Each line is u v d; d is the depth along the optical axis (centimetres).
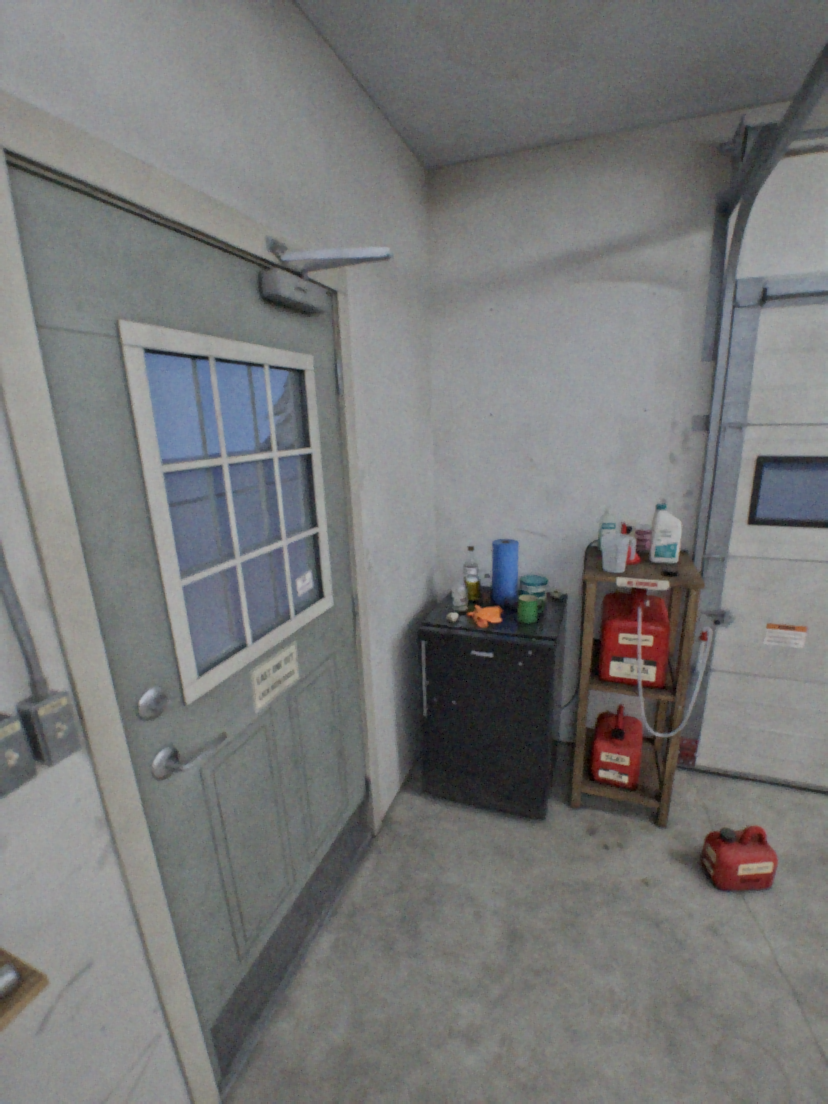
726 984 142.8
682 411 199.9
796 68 146.0
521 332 213.5
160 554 95.2
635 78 151.9
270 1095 121.6
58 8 69.3
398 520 206.8
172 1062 105.5
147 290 88.8
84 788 83.7
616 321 199.6
